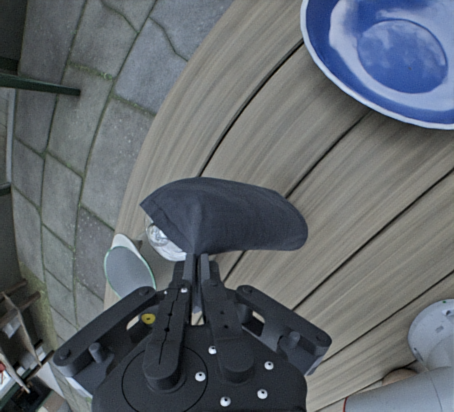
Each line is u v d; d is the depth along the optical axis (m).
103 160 0.745
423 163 0.199
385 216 0.261
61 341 2.149
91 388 0.063
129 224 0.321
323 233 0.296
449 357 0.266
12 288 1.326
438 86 0.118
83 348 0.064
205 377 0.074
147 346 0.066
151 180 0.265
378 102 0.149
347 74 0.133
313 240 0.306
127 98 0.517
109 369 0.072
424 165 0.201
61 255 1.223
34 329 2.169
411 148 0.191
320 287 0.358
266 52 0.128
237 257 0.345
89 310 1.600
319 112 0.184
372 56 0.113
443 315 0.305
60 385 3.558
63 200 0.899
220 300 0.096
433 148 0.182
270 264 0.344
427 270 0.297
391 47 0.098
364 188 0.242
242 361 0.073
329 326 0.405
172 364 0.065
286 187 0.260
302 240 0.245
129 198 0.287
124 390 0.061
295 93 0.169
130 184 0.269
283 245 0.222
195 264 0.132
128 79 0.439
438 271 0.293
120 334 0.082
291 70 0.146
